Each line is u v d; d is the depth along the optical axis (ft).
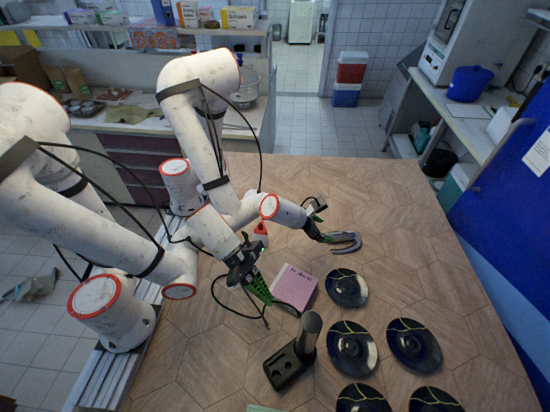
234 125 5.786
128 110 6.169
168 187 3.337
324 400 2.278
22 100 1.437
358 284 2.997
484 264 3.605
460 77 6.114
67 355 5.292
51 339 5.509
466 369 2.437
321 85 13.492
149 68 6.854
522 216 3.089
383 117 10.836
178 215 3.634
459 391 2.321
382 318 2.757
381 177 4.415
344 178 4.414
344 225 3.667
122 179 7.127
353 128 11.581
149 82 7.118
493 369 2.435
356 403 2.241
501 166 3.446
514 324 3.091
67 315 5.853
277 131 11.523
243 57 6.461
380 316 2.771
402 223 3.682
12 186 1.238
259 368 2.445
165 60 6.664
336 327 2.651
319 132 11.400
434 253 3.325
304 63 17.825
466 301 2.886
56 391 4.873
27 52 6.425
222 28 5.812
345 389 2.285
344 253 3.332
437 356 2.467
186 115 2.182
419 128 8.918
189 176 3.320
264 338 2.624
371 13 11.287
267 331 2.670
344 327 2.660
